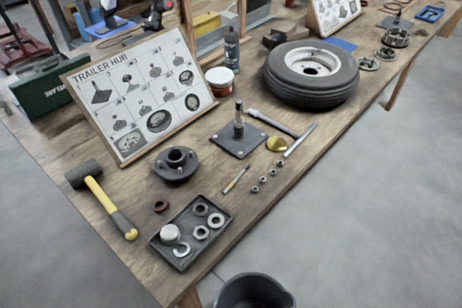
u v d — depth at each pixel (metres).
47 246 1.713
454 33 3.435
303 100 1.126
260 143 1.053
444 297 1.517
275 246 1.712
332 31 1.582
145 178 0.955
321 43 1.292
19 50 2.971
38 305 1.501
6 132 2.355
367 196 1.936
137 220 0.854
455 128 2.362
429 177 2.036
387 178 2.033
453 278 1.581
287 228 1.787
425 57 3.082
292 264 1.641
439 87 2.730
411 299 1.512
